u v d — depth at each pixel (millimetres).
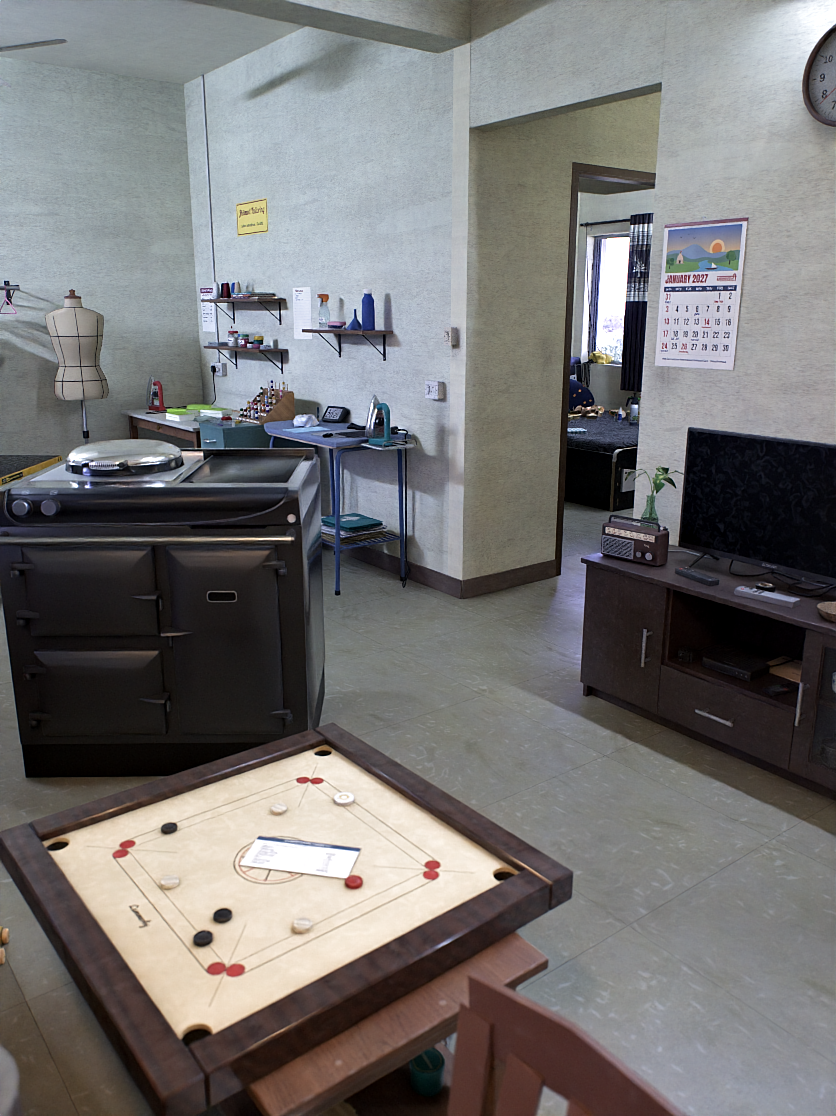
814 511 2815
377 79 4475
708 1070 1752
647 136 4696
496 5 3770
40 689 2731
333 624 4232
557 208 4430
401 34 3805
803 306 2924
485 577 4658
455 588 4616
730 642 3276
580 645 3968
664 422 3432
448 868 1614
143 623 2671
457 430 4419
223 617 2662
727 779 2836
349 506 5324
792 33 2811
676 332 3318
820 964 2035
